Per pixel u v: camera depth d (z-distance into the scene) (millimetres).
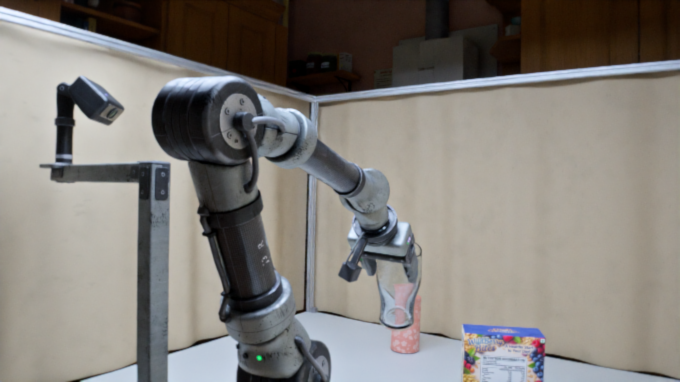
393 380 1114
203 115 365
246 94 399
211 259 1390
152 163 623
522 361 821
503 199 1371
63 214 1028
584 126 1261
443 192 1491
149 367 623
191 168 409
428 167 1512
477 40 2209
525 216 1340
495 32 2159
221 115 375
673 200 1146
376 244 721
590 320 1243
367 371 1168
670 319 1145
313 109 1728
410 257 758
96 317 1085
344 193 625
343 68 2541
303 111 1737
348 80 2625
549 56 1709
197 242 1352
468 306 1435
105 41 1059
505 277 1361
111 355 1111
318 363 532
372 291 1617
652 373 1296
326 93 2638
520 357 822
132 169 648
